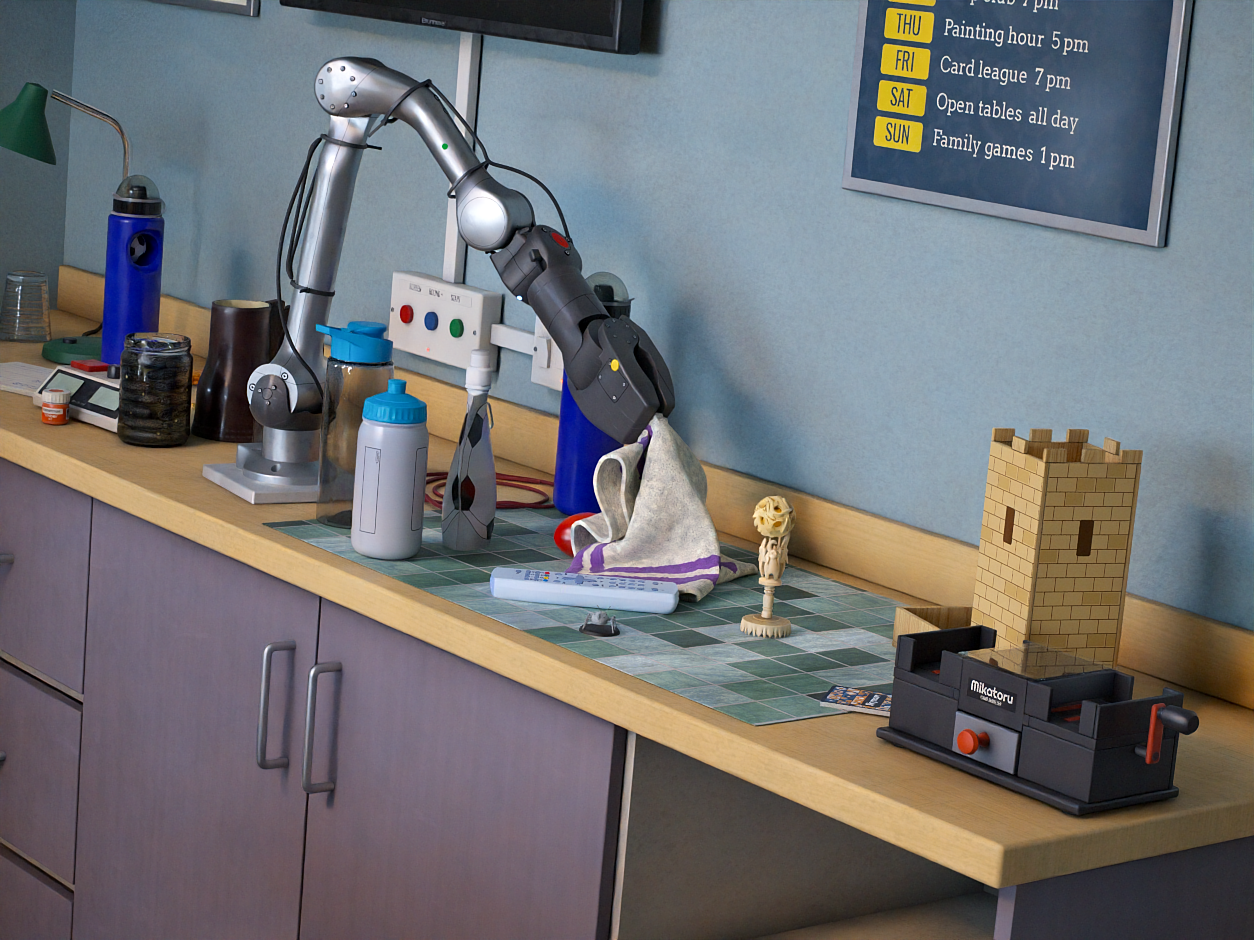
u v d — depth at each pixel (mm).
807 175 3153
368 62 3161
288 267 3253
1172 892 2387
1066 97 2830
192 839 3237
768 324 3217
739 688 2598
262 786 3112
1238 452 2705
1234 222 2694
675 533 2973
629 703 2561
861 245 3092
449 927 2847
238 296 4103
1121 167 2779
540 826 2719
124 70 4329
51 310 4469
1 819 3614
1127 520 2576
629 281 3406
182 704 3239
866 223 3084
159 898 3305
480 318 3583
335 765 2995
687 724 2499
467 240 3128
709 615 2862
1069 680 2362
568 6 3356
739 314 3255
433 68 3697
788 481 3204
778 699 2572
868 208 3081
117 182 4363
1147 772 2336
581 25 3339
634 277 3399
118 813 3371
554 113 3503
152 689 3291
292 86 3963
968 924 2865
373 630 2925
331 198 3200
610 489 2992
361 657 2945
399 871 2911
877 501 3094
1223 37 2692
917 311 3031
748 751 2437
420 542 2995
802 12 3146
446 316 3638
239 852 3158
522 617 2789
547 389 3543
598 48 3318
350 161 3196
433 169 3709
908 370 3046
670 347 3353
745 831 2740
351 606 2907
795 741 2449
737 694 2577
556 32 3377
